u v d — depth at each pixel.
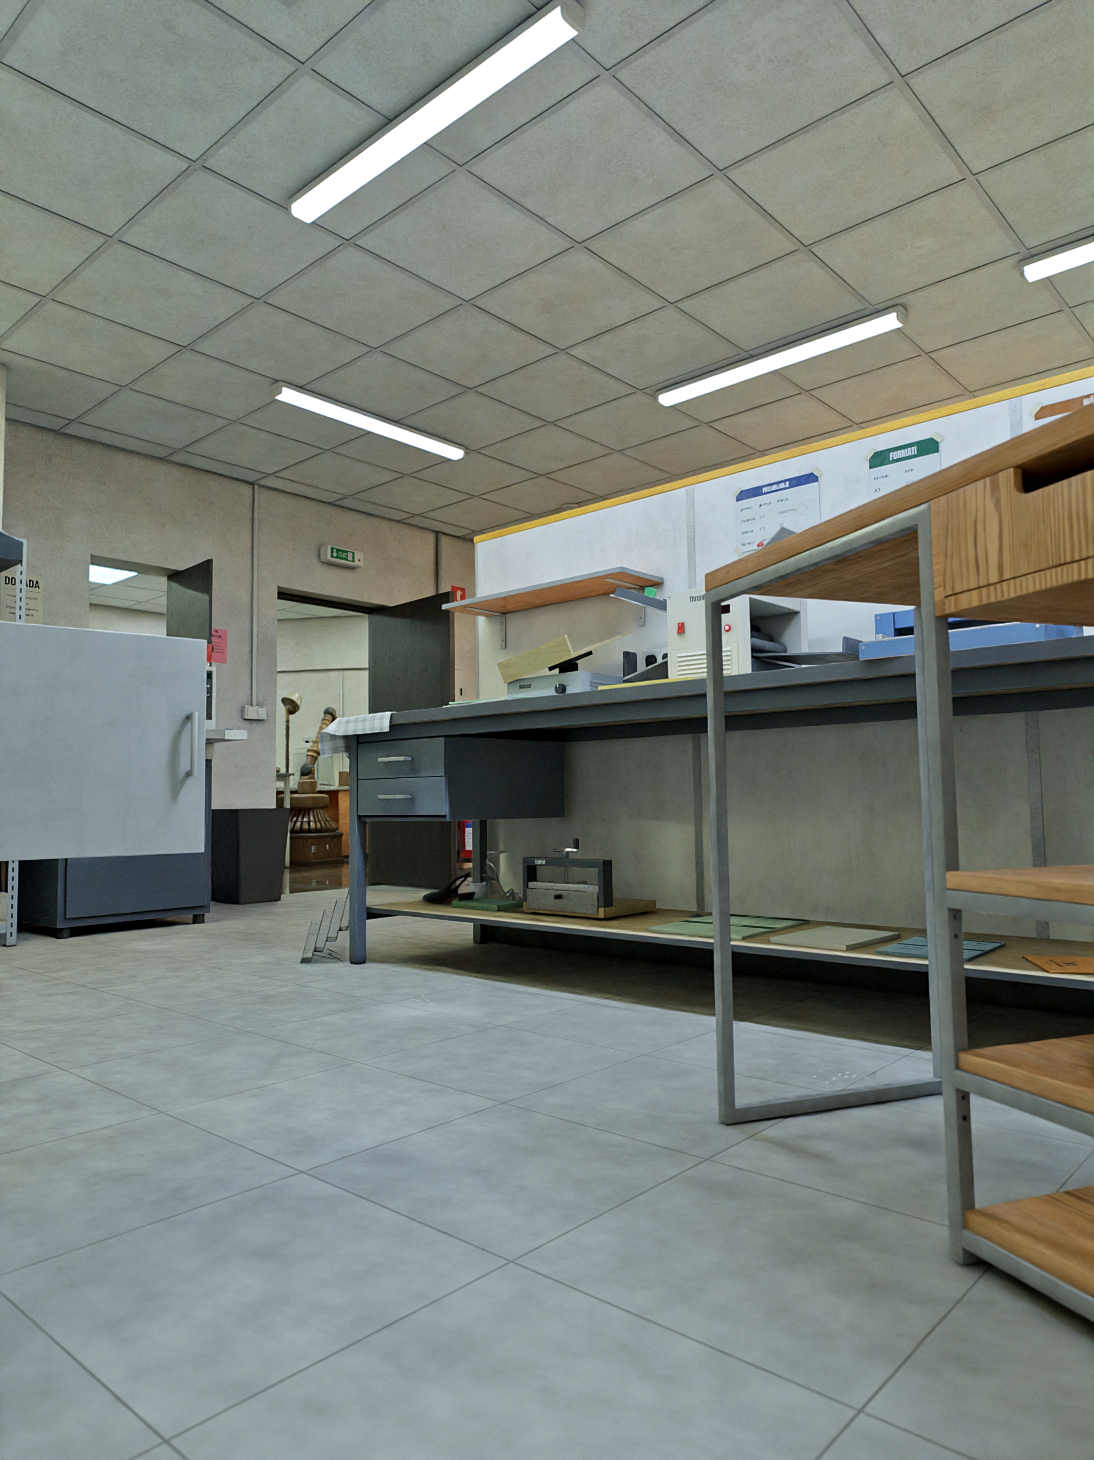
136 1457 0.850
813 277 3.831
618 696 2.661
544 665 3.268
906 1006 2.632
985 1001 2.661
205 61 2.677
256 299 3.932
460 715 3.085
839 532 1.416
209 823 4.738
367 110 2.868
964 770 2.730
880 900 2.874
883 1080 1.949
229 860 5.616
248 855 5.596
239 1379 0.963
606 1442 0.862
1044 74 2.767
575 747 3.699
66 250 3.577
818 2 2.506
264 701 6.160
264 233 3.487
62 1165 1.546
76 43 2.608
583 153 3.079
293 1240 1.269
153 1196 1.418
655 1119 1.730
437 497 6.530
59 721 1.831
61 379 4.654
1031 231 3.538
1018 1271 1.097
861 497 2.974
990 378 4.782
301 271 3.731
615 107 2.876
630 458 5.820
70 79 2.737
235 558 6.069
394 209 3.355
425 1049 2.242
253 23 2.549
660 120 2.927
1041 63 2.726
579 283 3.852
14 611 5.083
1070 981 1.949
